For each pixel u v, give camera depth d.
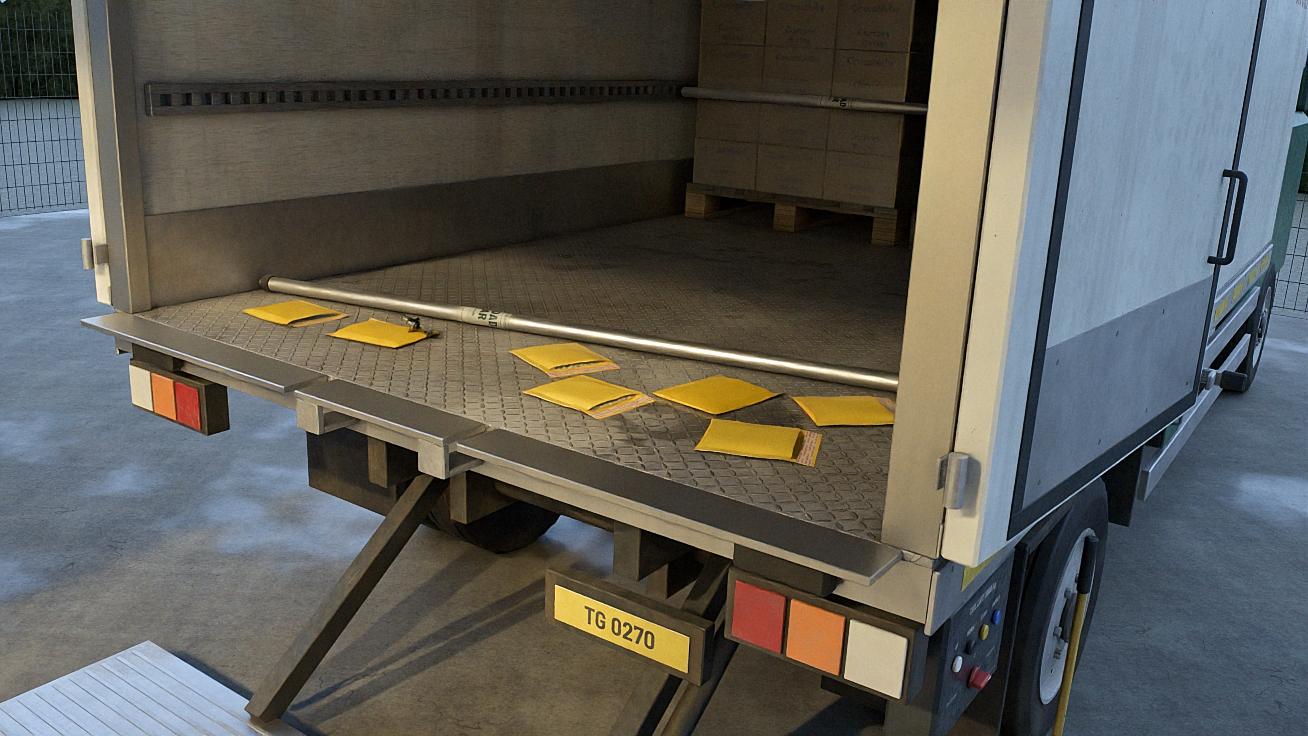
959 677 1.961
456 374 2.484
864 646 1.791
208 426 2.815
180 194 2.953
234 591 3.503
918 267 1.592
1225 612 3.638
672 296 3.345
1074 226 1.633
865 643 1.789
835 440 2.169
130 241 2.835
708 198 4.863
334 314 2.948
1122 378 1.976
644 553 2.368
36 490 4.177
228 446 4.715
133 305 2.877
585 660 3.209
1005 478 1.639
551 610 2.213
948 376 1.599
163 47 2.828
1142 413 2.127
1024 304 1.548
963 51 1.490
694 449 2.074
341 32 3.279
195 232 3.005
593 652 3.253
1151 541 4.168
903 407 1.651
